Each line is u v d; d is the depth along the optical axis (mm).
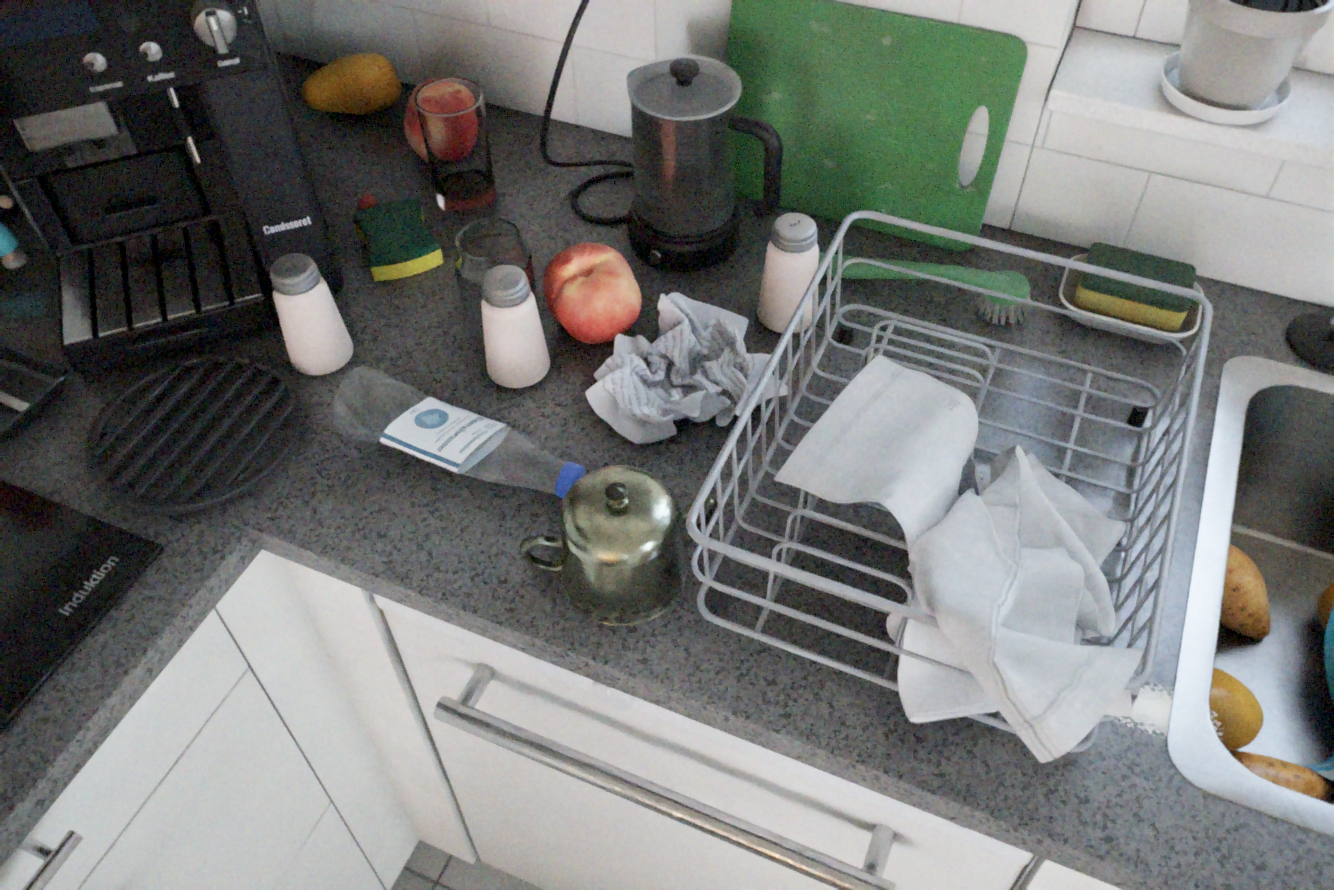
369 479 914
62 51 803
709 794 1004
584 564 780
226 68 856
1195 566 844
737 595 748
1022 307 1022
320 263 1019
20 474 923
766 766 912
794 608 826
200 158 963
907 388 834
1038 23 957
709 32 1095
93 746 785
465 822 1419
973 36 976
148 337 971
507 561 858
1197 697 771
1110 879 712
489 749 1160
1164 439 930
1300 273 1021
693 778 992
